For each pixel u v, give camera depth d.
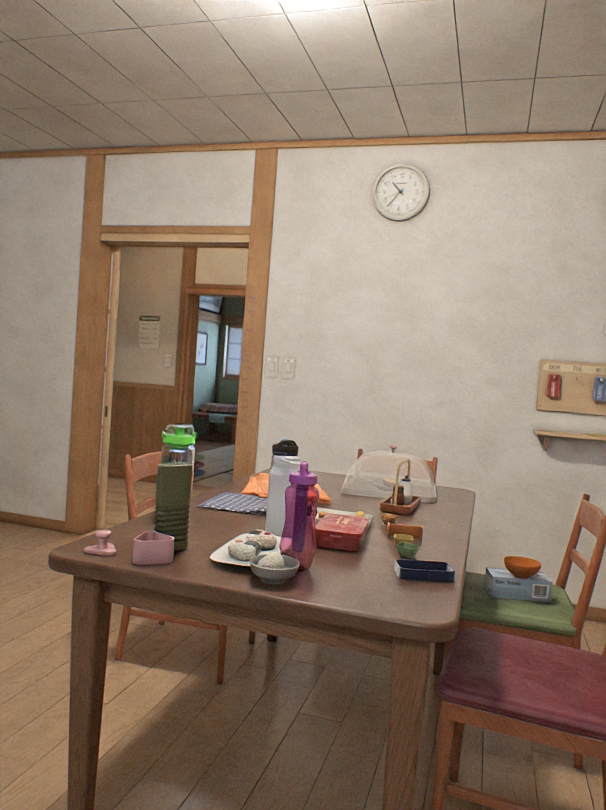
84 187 4.129
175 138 3.793
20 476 4.322
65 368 4.199
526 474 3.382
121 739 1.965
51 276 4.216
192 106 3.300
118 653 2.448
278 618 1.302
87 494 4.198
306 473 1.382
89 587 1.397
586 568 2.077
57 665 2.403
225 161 3.841
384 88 2.933
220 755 1.922
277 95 3.093
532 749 2.073
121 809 1.657
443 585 1.352
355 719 2.181
